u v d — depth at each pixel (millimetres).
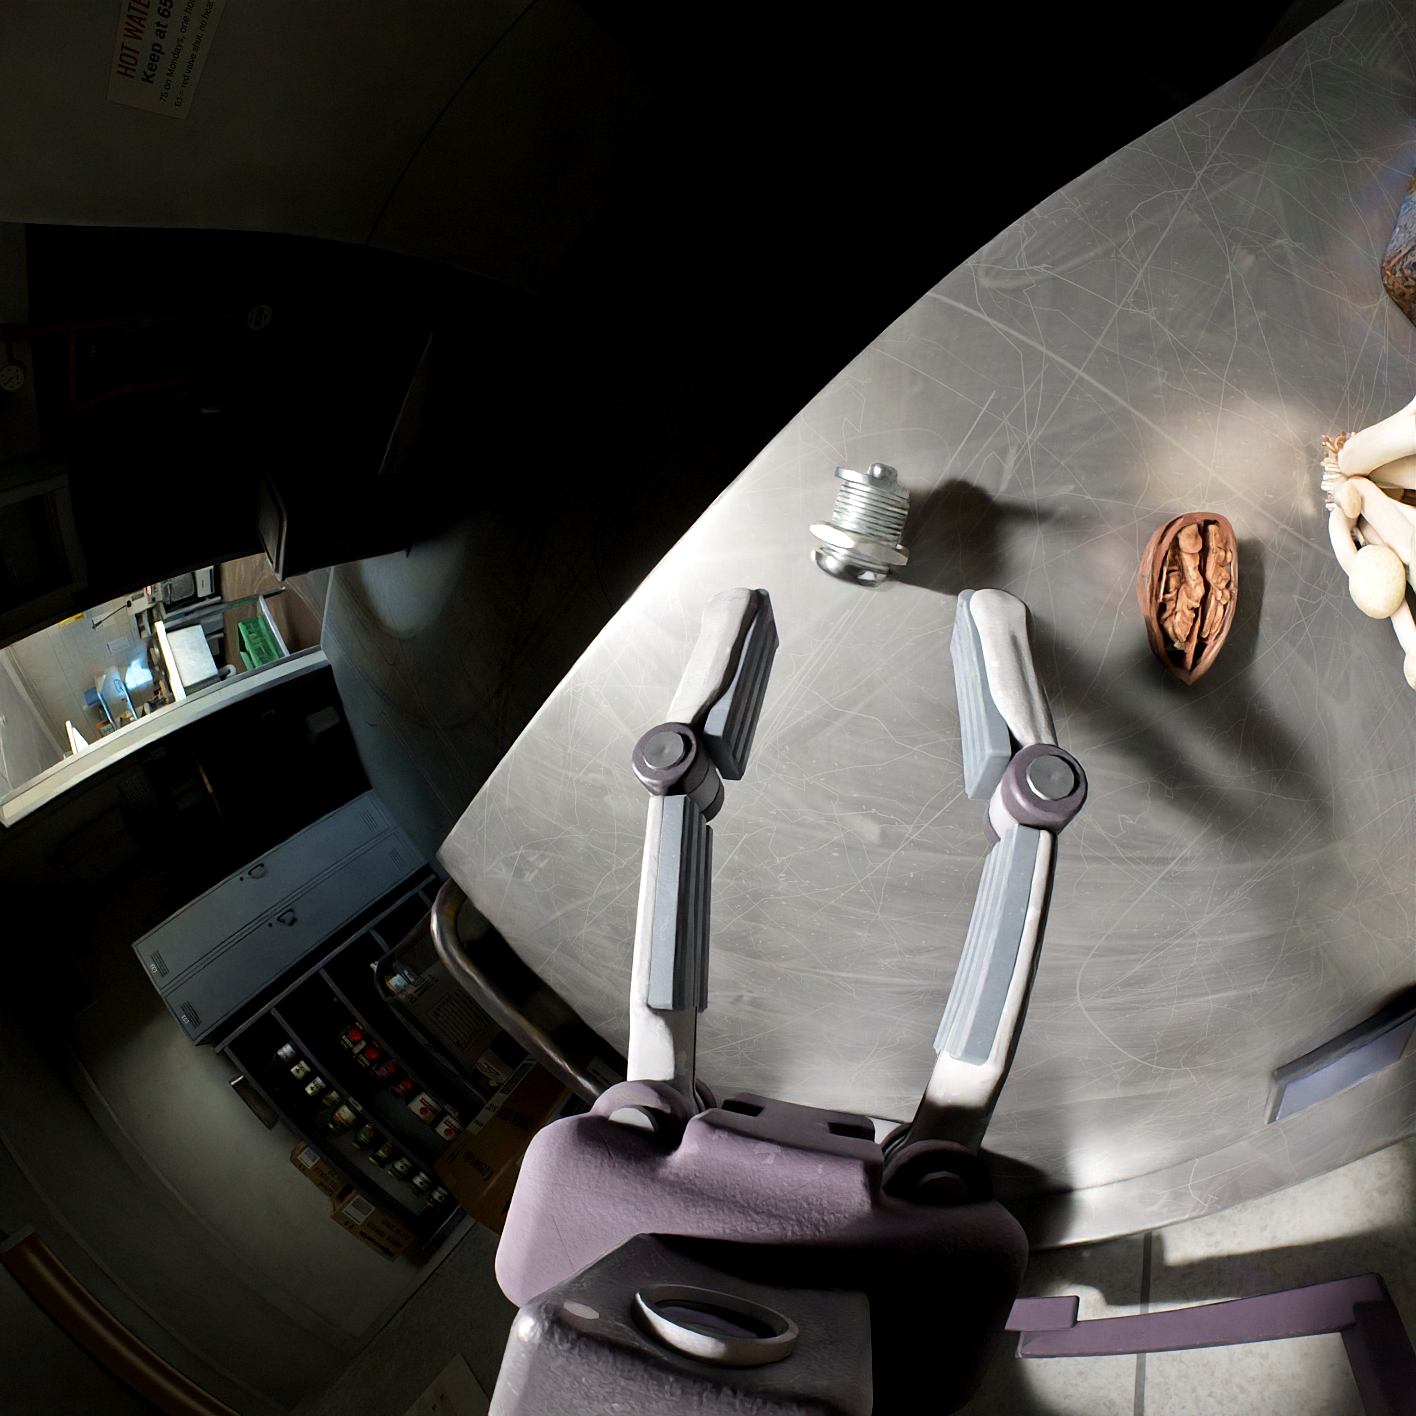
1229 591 73
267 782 2312
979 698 66
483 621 1472
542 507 1202
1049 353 82
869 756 144
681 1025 52
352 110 204
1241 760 90
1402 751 51
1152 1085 137
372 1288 926
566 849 234
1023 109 352
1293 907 87
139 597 2580
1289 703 77
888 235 630
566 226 703
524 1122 360
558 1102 372
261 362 763
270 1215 872
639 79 410
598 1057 429
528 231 661
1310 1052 83
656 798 69
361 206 379
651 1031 51
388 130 278
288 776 2266
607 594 1219
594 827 216
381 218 428
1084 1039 146
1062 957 139
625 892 226
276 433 999
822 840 164
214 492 937
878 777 146
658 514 1072
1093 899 126
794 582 134
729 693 78
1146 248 55
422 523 1441
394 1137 1502
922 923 159
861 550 98
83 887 1017
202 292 439
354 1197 1161
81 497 464
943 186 531
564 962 295
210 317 515
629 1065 50
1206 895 106
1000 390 91
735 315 817
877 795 148
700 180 693
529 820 239
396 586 1640
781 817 168
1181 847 107
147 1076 837
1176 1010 122
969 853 141
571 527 1187
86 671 2304
